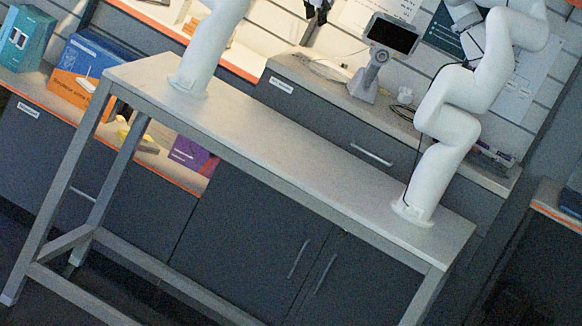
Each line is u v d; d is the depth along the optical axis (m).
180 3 4.284
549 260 4.381
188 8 4.378
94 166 4.312
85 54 4.383
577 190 4.226
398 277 4.120
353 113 4.048
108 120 4.411
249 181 4.186
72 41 4.390
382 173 3.931
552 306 4.407
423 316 3.951
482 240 4.033
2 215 4.485
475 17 3.884
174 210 4.269
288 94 4.102
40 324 3.959
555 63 4.254
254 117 3.849
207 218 4.245
